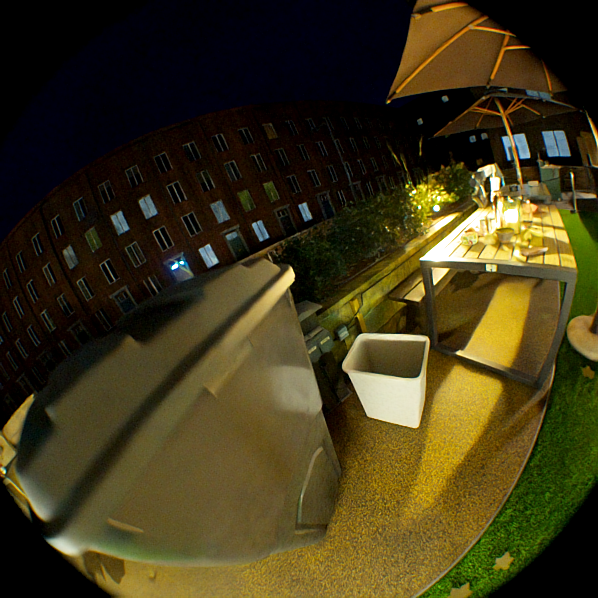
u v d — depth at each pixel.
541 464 0.358
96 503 0.062
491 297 1.438
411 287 1.400
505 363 0.907
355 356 1.038
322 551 0.525
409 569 0.322
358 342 1.074
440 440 0.787
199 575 0.421
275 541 0.268
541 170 2.360
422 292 1.280
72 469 0.070
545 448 0.398
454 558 0.272
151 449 0.123
